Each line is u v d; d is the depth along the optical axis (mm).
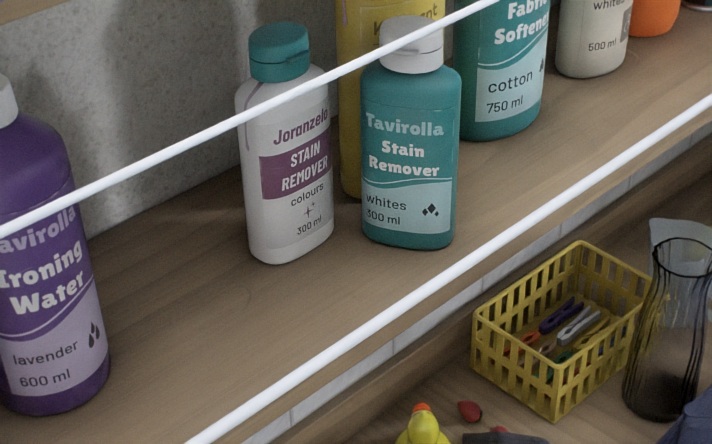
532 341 1290
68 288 632
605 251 1451
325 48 927
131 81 795
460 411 1198
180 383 698
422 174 764
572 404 1222
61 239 614
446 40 1042
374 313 750
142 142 826
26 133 589
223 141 887
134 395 690
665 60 1040
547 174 886
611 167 350
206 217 844
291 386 273
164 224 837
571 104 976
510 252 828
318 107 745
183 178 872
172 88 825
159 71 809
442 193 774
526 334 1299
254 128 724
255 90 720
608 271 1321
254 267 793
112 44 769
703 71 1022
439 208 781
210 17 822
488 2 452
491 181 879
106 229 837
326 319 746
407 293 767
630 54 1051
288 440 1109
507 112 912
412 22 727
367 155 771
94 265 797
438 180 767
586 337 1294
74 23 740
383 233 803
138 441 658
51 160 593
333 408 1145
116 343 729
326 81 401
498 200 857
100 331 677
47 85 745
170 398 687
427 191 772
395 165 765
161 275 787
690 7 1128
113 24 763
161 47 801
